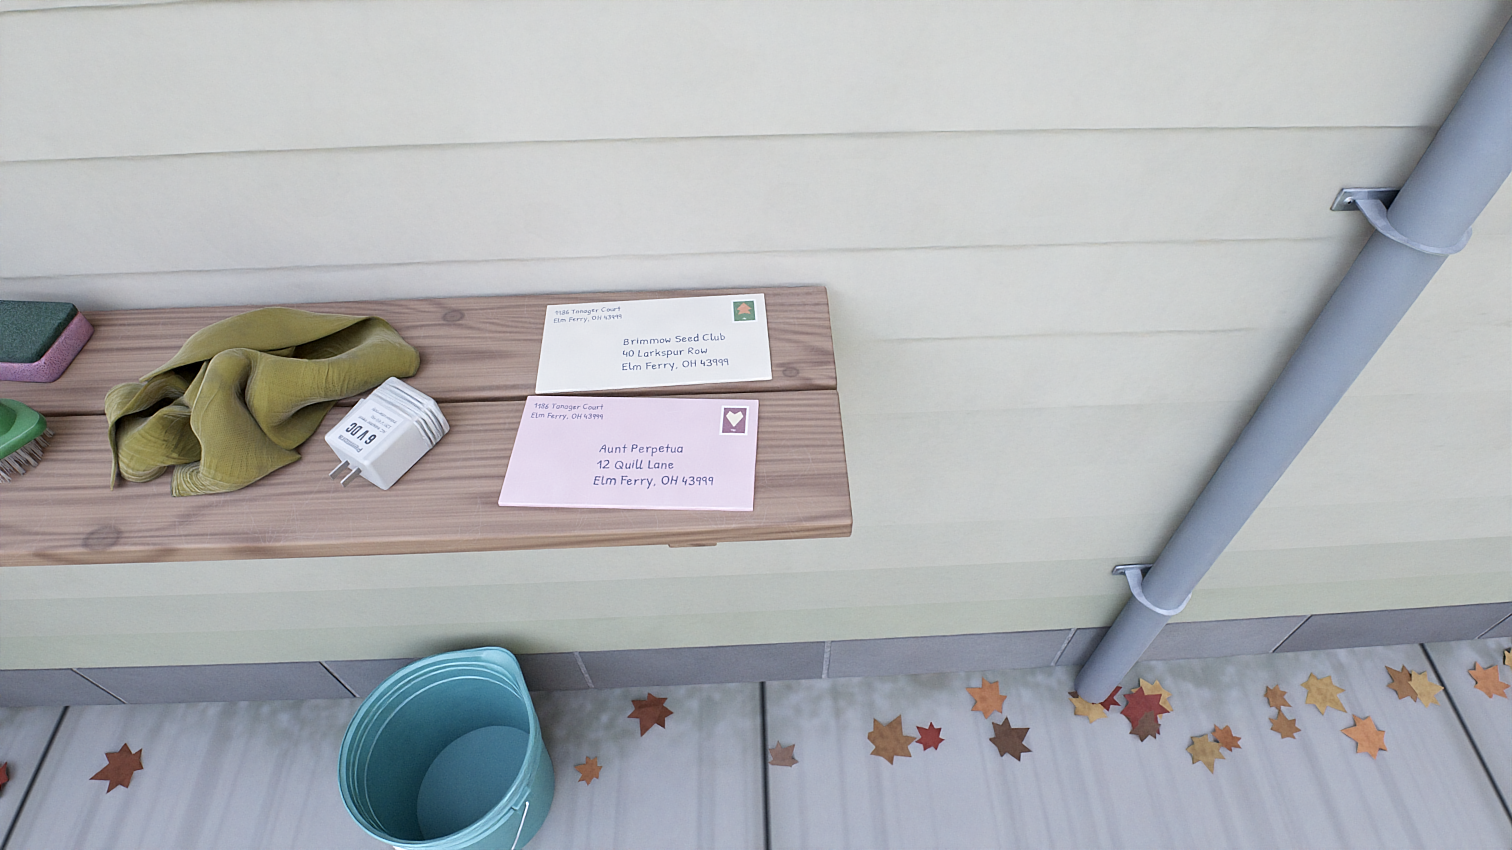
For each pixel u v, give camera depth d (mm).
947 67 615
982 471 1021
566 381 687
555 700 1463
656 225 711
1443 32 610
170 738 1410
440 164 657
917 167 682
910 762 1401
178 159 640
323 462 637
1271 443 896
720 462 635
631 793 1367
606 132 640
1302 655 1520
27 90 587
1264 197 720
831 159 673
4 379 683
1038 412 938
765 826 1337
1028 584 1249
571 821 1338
